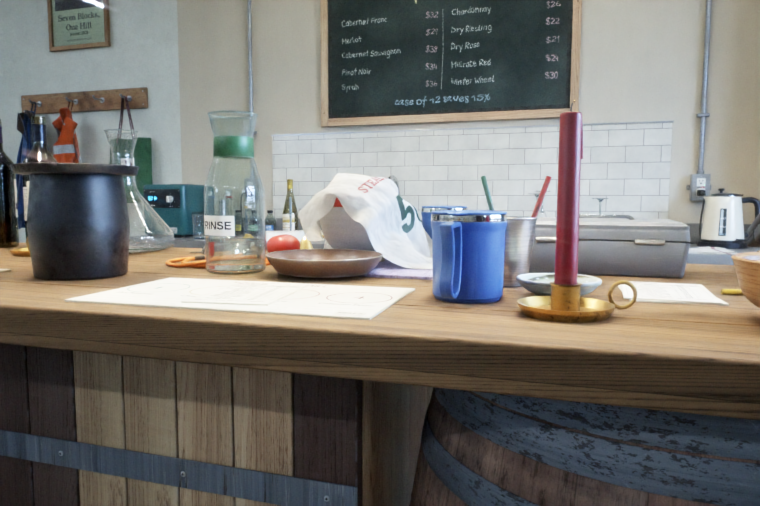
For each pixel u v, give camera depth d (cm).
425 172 310.5
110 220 87.6
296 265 84.3
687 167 273.2
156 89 358.3
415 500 78.9
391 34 309.1
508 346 49.4
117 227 88.8
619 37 277.3
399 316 60.3
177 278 86.6
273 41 331.9
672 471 52.0
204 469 81.2
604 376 47.2
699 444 51.5
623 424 54.4
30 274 92.9
